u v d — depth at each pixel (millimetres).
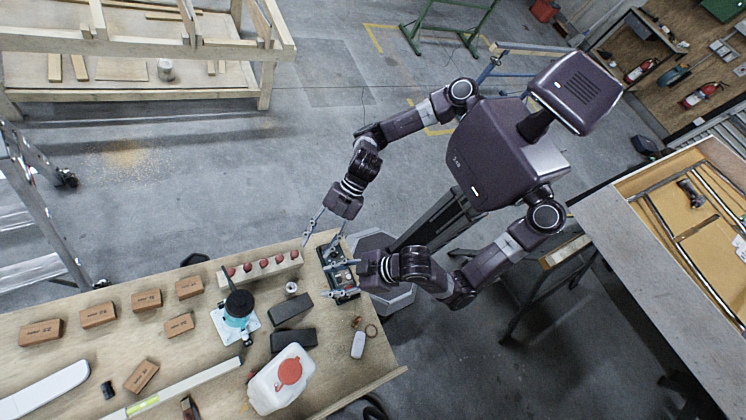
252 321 939
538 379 2180
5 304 1404
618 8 5099
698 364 1675
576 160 3747
